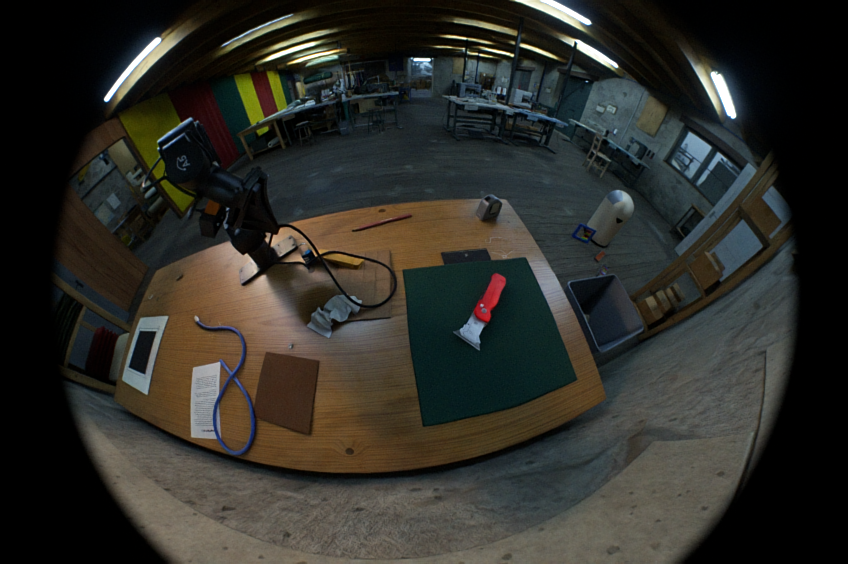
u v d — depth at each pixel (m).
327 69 5.630
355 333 0.361
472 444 0.261
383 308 0.387
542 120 2.806
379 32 2.766
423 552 0.080
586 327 0.698
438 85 7.433
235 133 3.254
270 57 2.420
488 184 2.169
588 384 0.301
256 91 3.462
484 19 1.725
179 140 0.090
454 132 3.188
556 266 1.499
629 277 1.477
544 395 0.299
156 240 1.929
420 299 0.402
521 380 0.315
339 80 3.489
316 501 0.161
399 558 0.073
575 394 0.294
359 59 5.602
